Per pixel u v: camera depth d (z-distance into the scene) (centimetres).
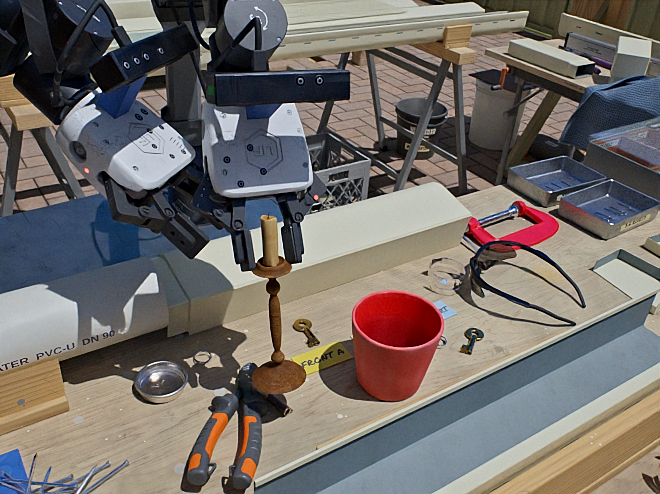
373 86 327.4
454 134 380.8
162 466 67.0
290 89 55.8
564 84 216.8
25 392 68.8
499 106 350.6
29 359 69.1
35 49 57.6
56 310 70.0
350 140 363.8
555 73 221.1
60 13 56.3
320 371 80.3
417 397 77.7
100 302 72.2
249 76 54.0
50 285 72.0
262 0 58.3
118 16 244.1
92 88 63.3
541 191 120.1
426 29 247.9
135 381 74.7
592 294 98.3
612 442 63.7
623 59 207.4
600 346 84.8
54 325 69.6
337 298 93.1
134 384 76.3
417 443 69.4
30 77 59.9
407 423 66.4
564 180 130.5
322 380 79.0
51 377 69.7
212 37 64.0
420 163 343.6
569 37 245.8
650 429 68.8
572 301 96.4
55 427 70.2
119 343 82.0
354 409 75.4
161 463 67.3
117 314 73.0
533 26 596.2
